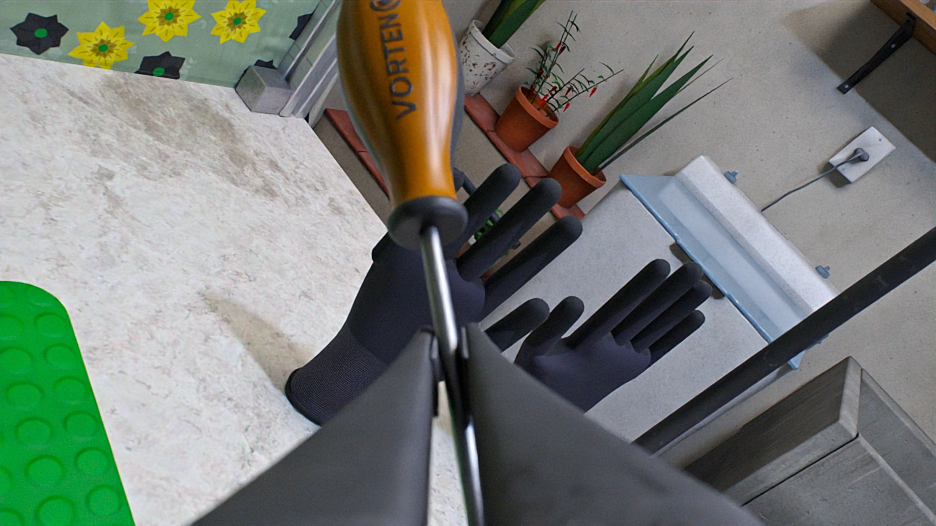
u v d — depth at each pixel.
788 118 1.743
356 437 0.092
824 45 1.689
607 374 0.540
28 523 0.333
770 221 1.733
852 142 1.641
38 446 0.359
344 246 0.675
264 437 0.459
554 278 1.481
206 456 0.422
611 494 0.073
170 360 0.452
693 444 1.939
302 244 0.632
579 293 1.453
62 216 0.475
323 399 0.487
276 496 0.077
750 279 1.491
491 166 1.991
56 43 0.569
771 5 1.742
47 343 0.401
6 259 0.425
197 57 0.676
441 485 0.537
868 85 1.649
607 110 1.984
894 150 1.633
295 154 0.733
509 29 1.988
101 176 0.525
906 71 1.608
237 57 0.710
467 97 2.066
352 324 0.458
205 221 0.567
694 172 1.746
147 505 0.379
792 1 1.717
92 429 0.383
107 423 0.395
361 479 0.080
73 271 0.451
